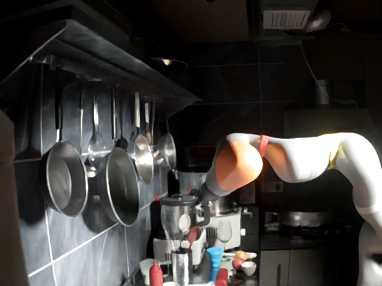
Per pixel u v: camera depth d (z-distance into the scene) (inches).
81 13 23.37
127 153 54.39
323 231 87.18
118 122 58.11
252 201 93.47
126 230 59.77
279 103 105.78
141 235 67.54
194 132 110.79
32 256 32.11
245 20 87.24
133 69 47.01
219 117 109.29
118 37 30.61
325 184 103.28
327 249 80.93
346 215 96.07
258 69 106.84
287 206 95.68
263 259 84.05
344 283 79.84
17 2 24.12
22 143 32.20
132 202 51.60
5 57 24.59
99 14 27.71
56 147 33.55
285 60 92.67
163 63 51.19
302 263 82.16
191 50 110.68
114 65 42.64
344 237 80.30
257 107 107.07
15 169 30.84
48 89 37.14
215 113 109.51
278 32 80.83
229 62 108.49
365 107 89.72
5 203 16.77
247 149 38.94
